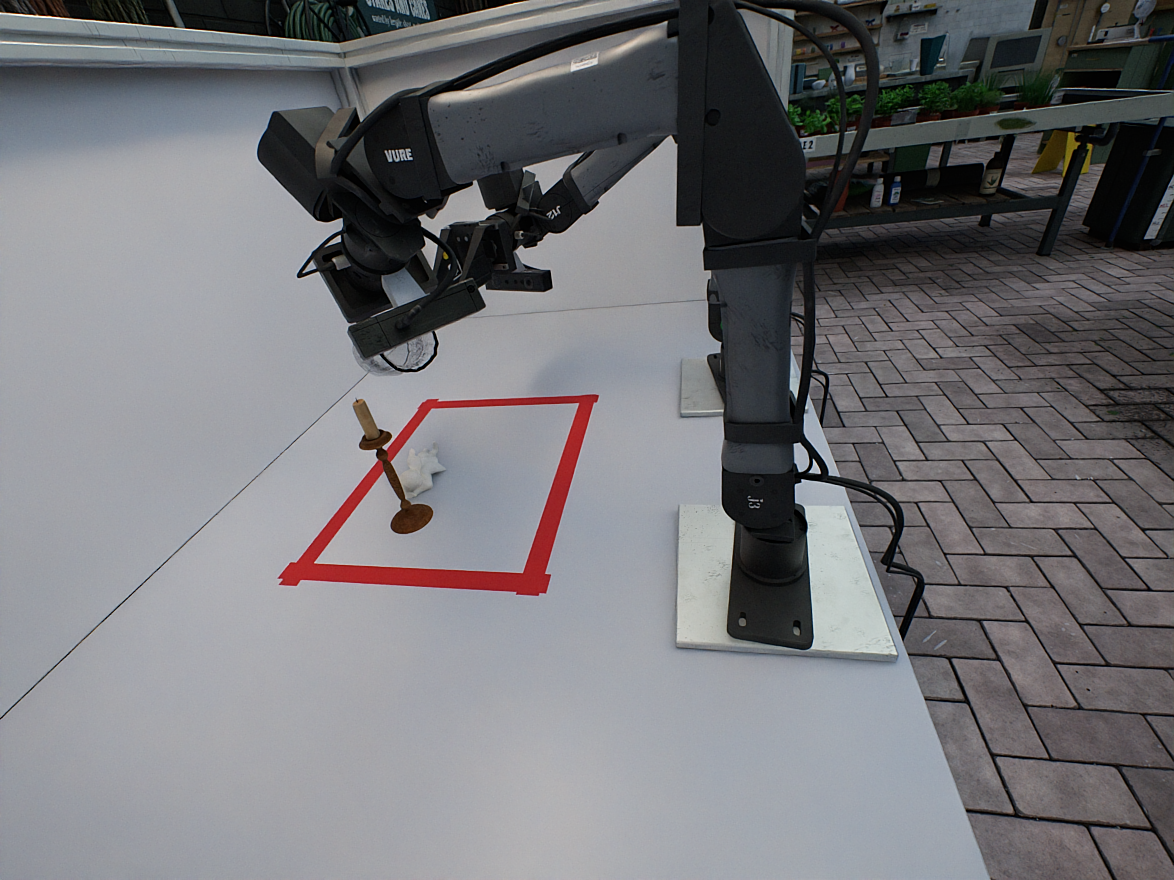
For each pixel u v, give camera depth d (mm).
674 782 383
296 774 427
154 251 675
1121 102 2422
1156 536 1292
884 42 6407
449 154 343
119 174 632
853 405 1972
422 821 385
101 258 612
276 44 831
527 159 340
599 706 440
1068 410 1760
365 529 682
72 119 582
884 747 382
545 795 388
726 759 391
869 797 357
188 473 719
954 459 1641
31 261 545
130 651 563
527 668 479
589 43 949
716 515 596
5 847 407
